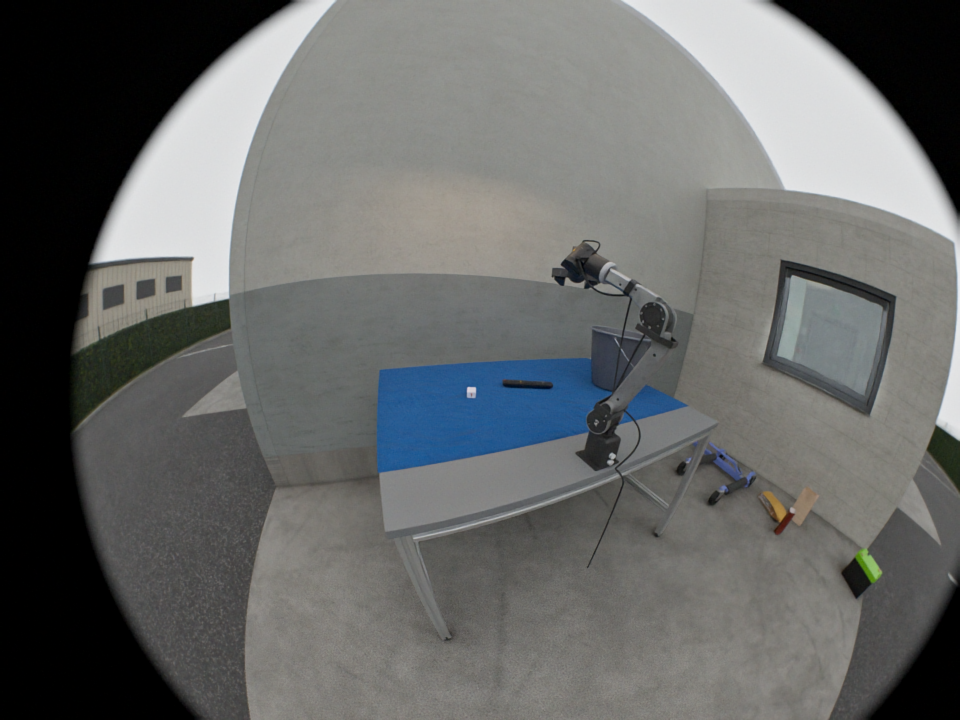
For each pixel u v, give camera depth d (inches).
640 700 19.55
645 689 21.24
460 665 25.04
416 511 18.40
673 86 44.68
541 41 25.99
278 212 26.94
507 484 22.97
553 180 51.01
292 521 39.74
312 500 47.26
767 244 60.25
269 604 21.11
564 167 50.33
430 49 19.83
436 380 44.28
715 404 92.79
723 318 84.69
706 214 78.59
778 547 43.57
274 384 40.01
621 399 23.70
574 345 73.95
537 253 58.00
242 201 20.21
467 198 45.33
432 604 22.77
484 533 50.97
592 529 54.63
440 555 44.01
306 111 17.19
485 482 22.85
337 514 46.27
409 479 21.58
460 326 57.12
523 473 24.67
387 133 30.28
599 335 45.25
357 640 23.78
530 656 27.96
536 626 33.12
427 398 37.28
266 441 42.16
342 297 42.19
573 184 53.46
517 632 31.82
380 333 49.15
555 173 50.29
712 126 60.18
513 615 34.73
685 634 29.44
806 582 30.64
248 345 33.77
